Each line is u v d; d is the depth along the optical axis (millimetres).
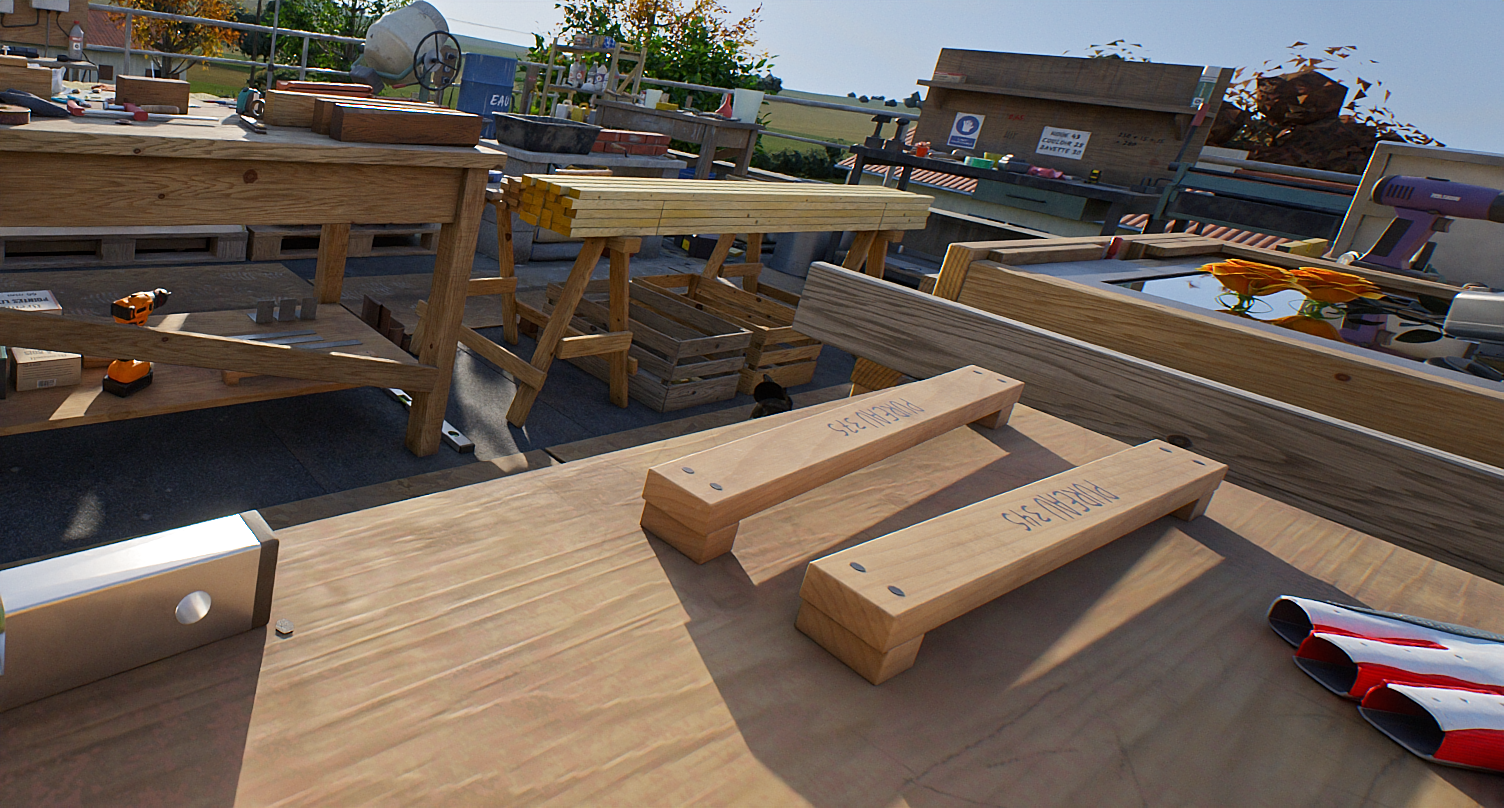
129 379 1781
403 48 5349
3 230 3075
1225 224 3326
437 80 6562
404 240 4448
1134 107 3921
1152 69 3983
